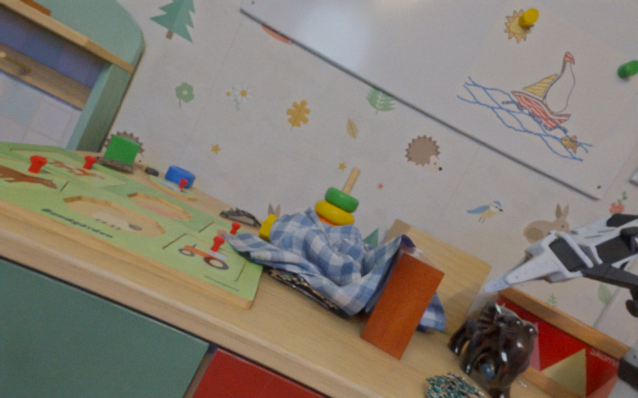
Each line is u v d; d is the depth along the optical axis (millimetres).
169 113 679
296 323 316
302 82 683
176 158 687
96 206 346
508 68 685
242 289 305
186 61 671
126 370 262
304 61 679
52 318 256
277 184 701
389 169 707
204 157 689
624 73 682
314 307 375
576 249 383
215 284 289
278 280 401
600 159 710
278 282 395
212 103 680
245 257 391
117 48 636
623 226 386
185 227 392
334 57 669
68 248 259
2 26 627
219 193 698
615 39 689
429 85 682
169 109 678
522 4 675
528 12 658
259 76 679
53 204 294
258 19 660
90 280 251
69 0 626
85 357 260
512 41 680
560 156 706
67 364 260
